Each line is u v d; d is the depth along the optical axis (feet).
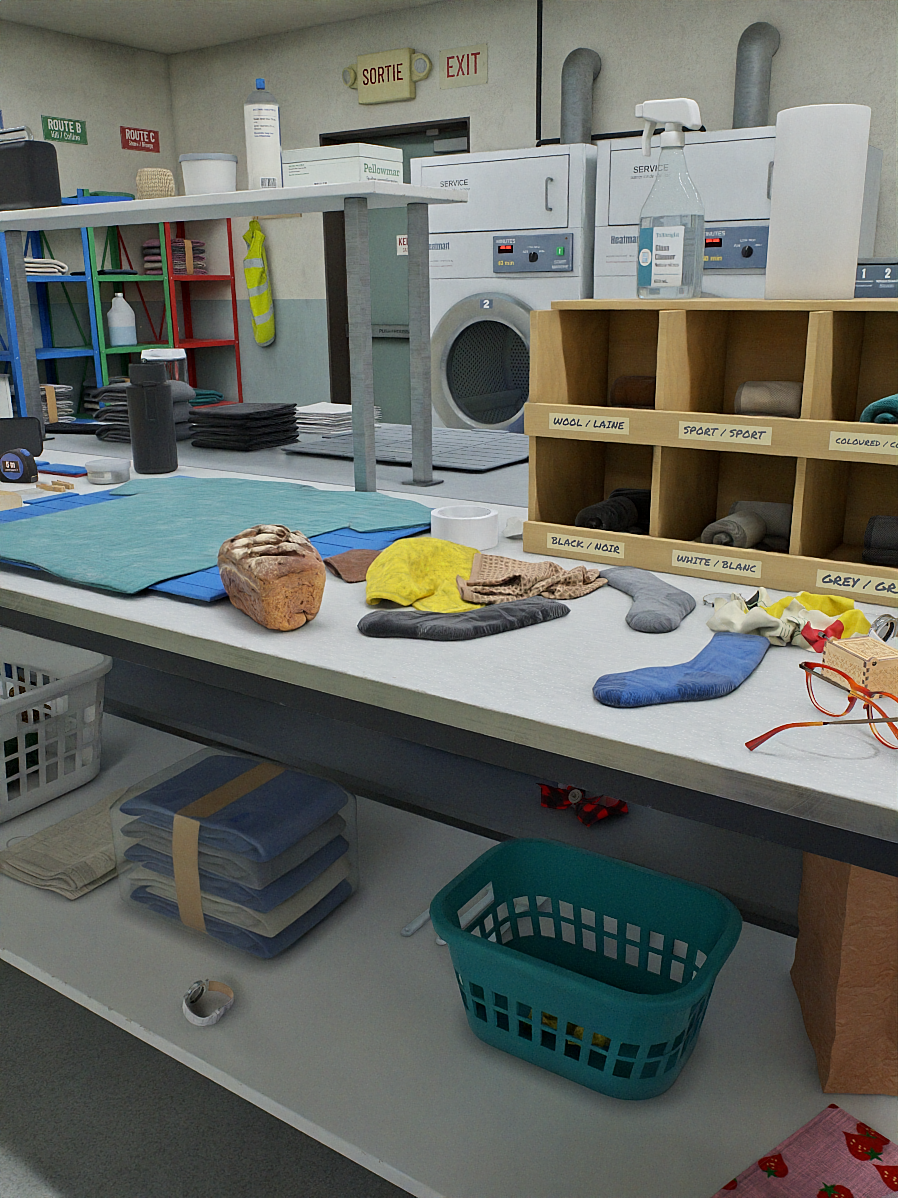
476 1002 5.046
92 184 20.294
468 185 13.772
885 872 2.728
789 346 4.828
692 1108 4.439
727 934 4.535
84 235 18.604
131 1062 5.867
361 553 4.690
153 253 20.916
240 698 8.939
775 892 6.005
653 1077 4.396
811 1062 4.690
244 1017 5.031
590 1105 4.463
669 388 4.485
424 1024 4.969
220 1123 5.430
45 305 19.773
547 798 7.009
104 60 20.077
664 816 6.878
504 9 16.989
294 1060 4.746
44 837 6.641
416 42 18.034
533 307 13.696
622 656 3.591
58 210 6.948
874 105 14.331
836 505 4.698
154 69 21.054
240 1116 5.475
